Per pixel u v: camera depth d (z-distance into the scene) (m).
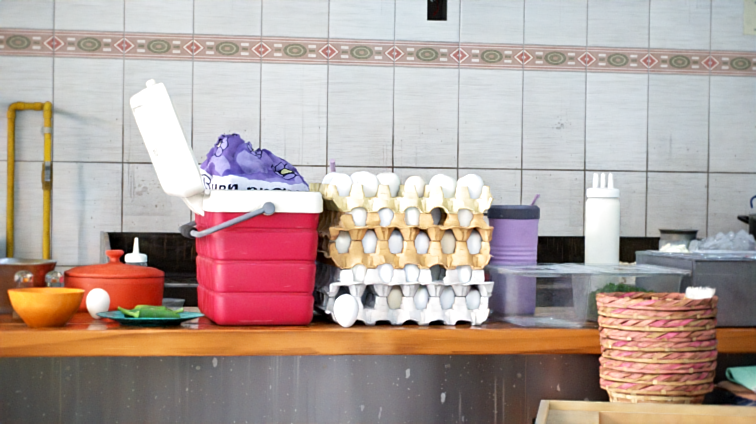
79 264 5.278
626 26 5.601
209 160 3.553
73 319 3.276
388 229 3.254
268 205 3.155
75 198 5.272
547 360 3.256
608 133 5.597
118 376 3.100
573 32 5.567
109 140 5.288
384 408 3.197
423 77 5.474
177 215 5.333
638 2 5.607
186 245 5.233
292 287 3.193
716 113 5.668
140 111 3.315
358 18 5.429
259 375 3.150
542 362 3.254
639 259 3.580
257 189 3.545
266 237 3.177
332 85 5.418
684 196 5.653
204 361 3.130
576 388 3.268
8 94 5.226
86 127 5.273
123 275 3.409
